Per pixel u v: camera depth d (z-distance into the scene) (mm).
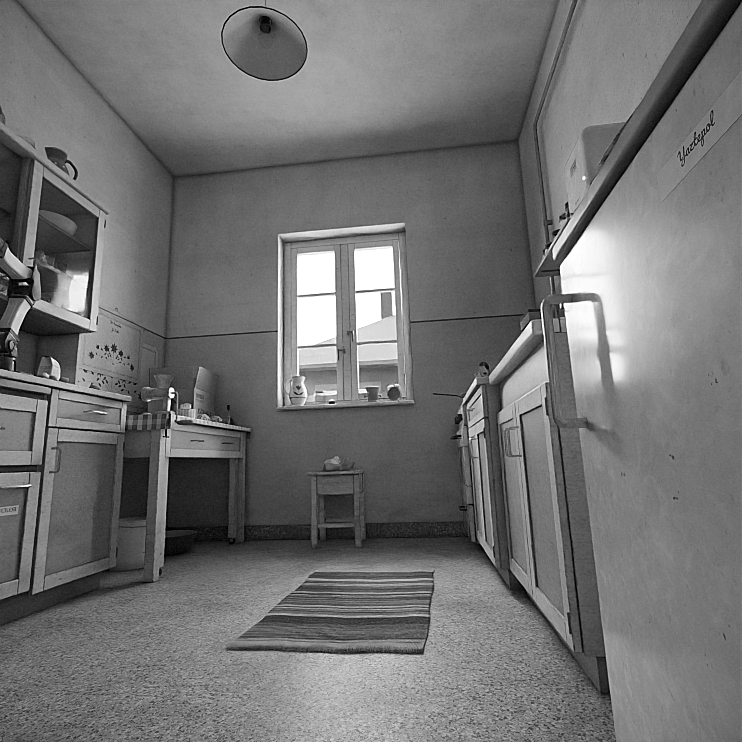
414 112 3224
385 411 3281
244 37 1914
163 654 1298
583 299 684
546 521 1212
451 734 874
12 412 1622
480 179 3524
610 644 654
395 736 874
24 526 1638
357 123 3310
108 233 2980
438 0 2443
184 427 2478
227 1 2410
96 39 2596
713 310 385
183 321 3593
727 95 353
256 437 3355
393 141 3510
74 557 1867
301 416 3345
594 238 630
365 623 1478
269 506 3253
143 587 2043
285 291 3694
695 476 424
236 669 1186
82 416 1954
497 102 3160
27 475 1661
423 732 884
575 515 1058
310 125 3314
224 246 3673
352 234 3684
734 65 344
